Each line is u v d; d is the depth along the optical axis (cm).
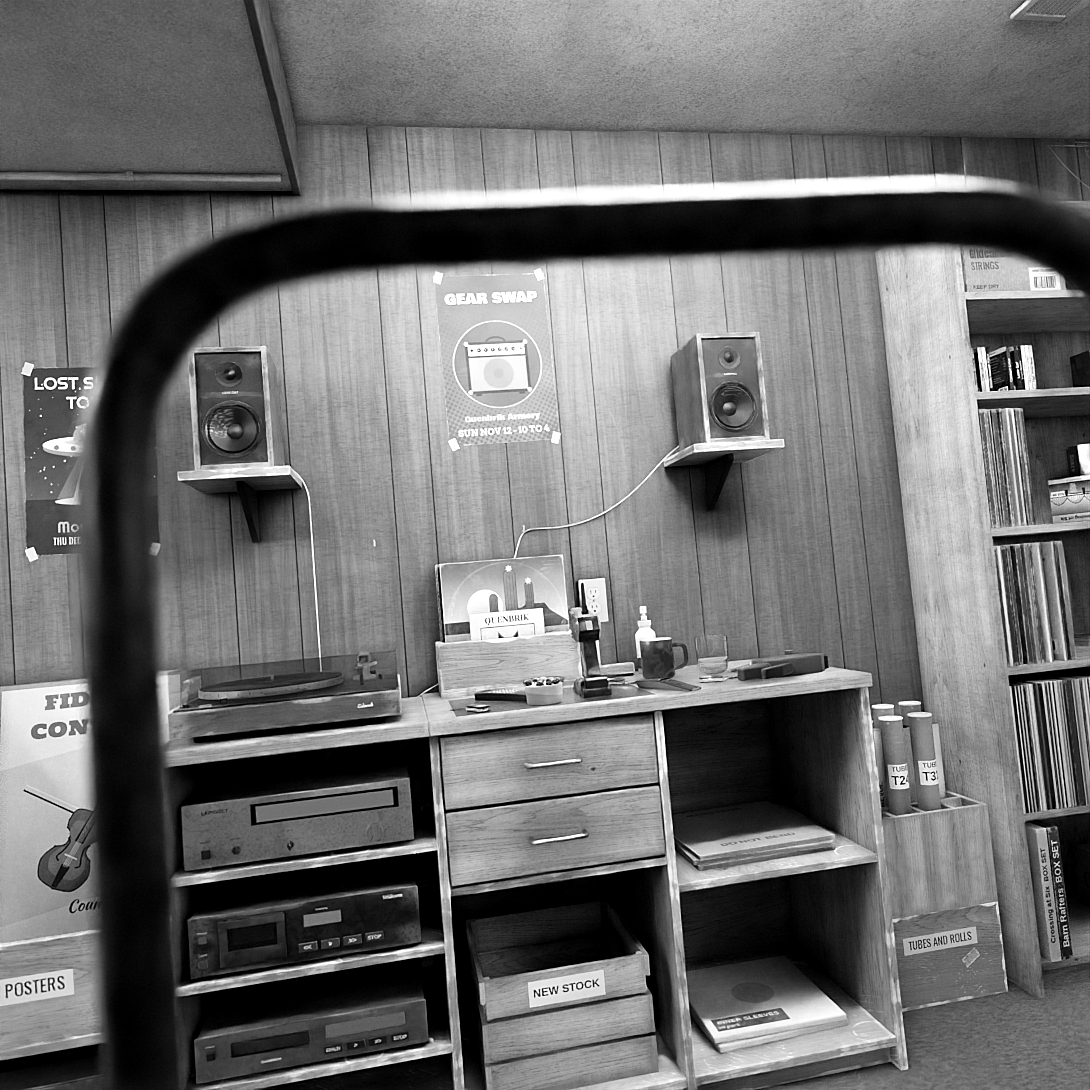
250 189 214.6
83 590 32.6
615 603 225.1
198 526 207.5
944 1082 174.0
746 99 224.6
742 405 212.7
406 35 187.7
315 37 185.9
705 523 231.3
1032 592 211.3
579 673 206.6
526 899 214.1
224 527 208.5
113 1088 31.5
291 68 195.8
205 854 158.0
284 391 213.5
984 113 242.3
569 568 223.5
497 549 220.4
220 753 157.8
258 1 154.4
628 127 233.5
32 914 184.1
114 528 32.7
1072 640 213.1
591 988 173.0
